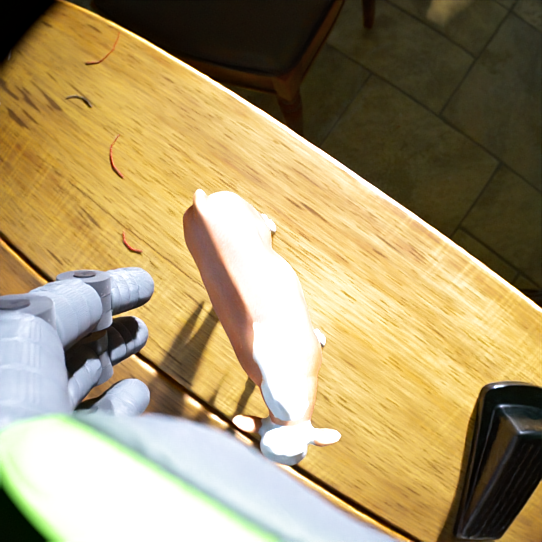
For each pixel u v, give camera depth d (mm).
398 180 934
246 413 207
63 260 210
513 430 169
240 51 500
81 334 72
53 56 205
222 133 199
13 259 213
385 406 201
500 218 920
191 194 202
